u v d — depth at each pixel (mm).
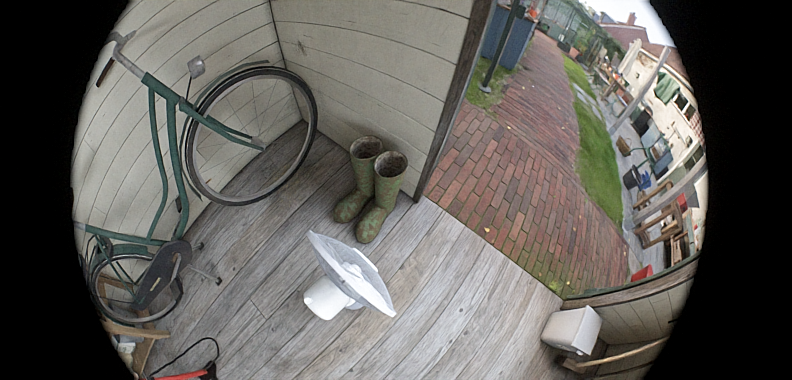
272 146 1158
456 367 624
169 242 446
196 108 422
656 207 553
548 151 1307
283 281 787
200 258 760
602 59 2797
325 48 611
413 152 746
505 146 1270
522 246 926
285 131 1208
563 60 3271
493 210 1025
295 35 641
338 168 1098
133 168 352
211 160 813
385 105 657
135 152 343
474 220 992
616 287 406
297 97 1076
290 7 514
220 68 581
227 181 989
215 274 738
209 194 609
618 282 730
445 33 342
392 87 574
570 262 866
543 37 4581
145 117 339
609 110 2337
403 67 491
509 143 1290
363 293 383
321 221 948
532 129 1414
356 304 749
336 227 938
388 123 719
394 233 941
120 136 229
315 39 599
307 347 646
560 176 1190
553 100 1788
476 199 1052
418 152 726
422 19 344
